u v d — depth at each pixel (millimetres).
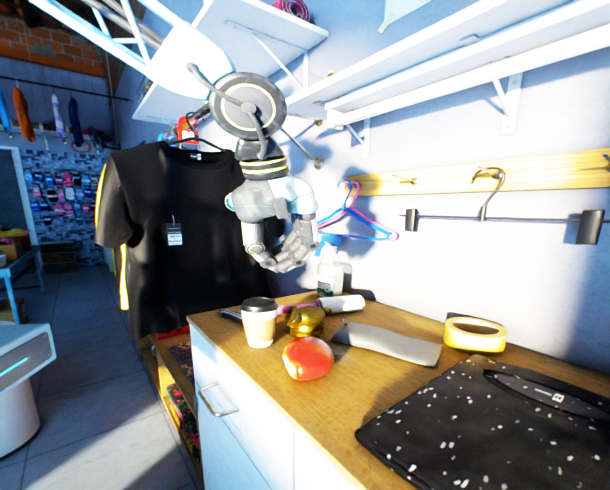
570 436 320
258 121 327
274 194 383
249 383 459
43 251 4066
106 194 785
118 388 1553
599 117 441
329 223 944
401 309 770
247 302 545
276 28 798
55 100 2655
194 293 972
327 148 904
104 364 1787
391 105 554
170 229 884
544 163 487
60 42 4026
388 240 721
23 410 1170
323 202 952
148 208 857
